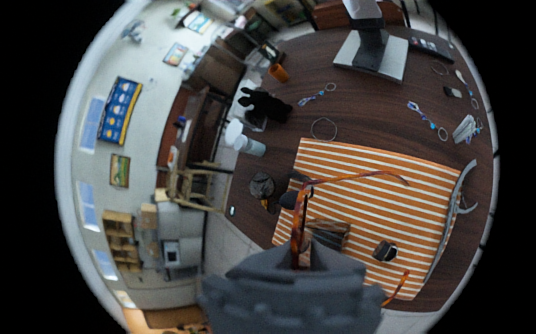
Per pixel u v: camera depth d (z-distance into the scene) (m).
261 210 0.373
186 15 0.984
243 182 0.439
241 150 0.342
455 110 0.087
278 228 0.327
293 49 0.409
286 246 0.094
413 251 0.131
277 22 1.736
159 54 1.159
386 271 0.154
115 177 1.086
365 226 0.208
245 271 0.050
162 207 1.508
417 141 0.165
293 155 0.339
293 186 0.322
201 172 1.338
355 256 0.204
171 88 1.586
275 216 0.341
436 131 0.133
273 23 1.777
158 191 1.215
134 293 0.880
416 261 0.118
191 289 2.260
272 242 0.330
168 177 1.373
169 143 1.772
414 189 0.160
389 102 0.206
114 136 0.959
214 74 1.722
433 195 0.130
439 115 0.125
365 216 0.213
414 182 0.162
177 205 1.789
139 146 1.405
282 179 0.347
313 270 0.083
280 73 0.364
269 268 0.054
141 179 1.498
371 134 0.230
